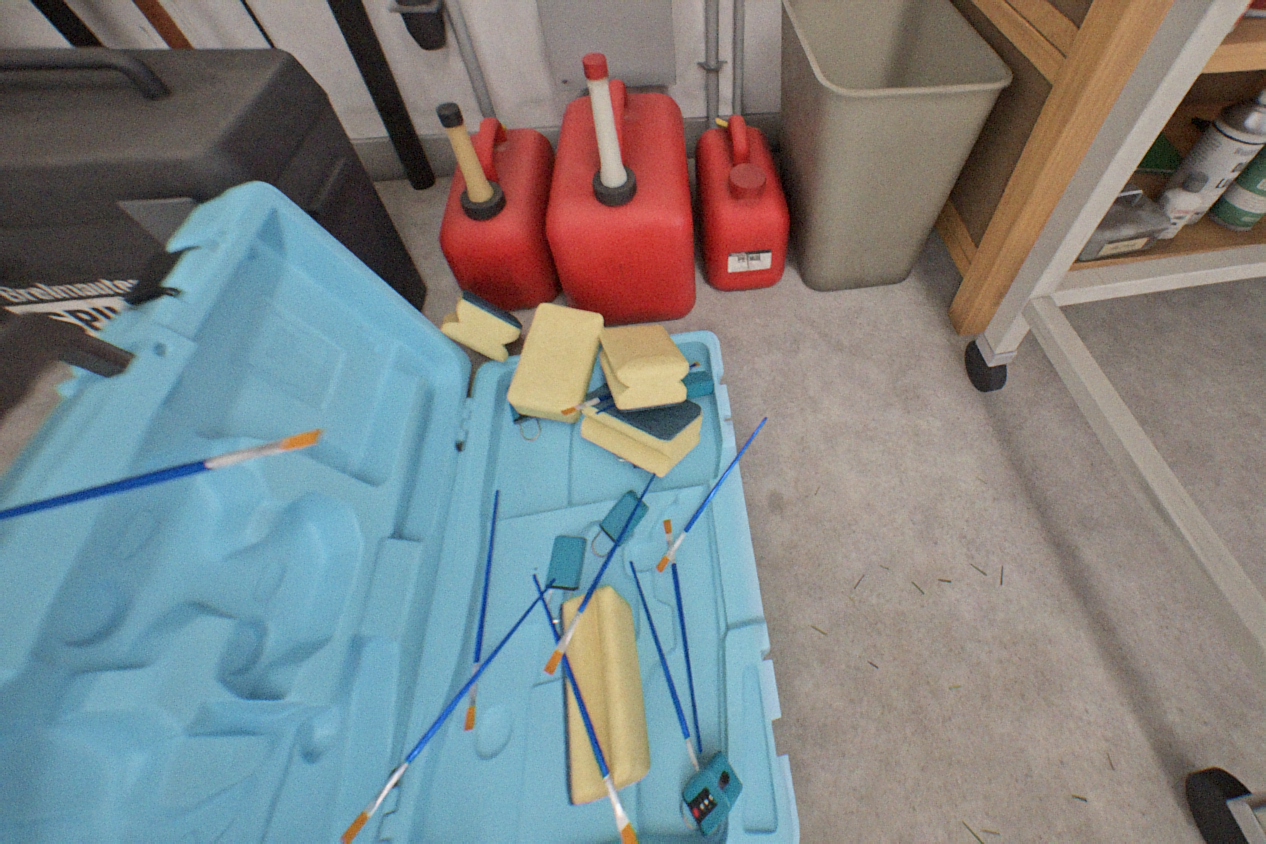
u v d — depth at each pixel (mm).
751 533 650
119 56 492
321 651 423
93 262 521
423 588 532
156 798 329
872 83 946
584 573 591
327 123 628
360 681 479
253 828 381
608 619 478
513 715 507
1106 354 845
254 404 461
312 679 412
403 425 565
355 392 563
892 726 538
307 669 411
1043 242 611
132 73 498
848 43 890
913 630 592
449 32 876
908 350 834
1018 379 809
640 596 561
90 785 319
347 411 547
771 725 491
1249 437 764
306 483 445
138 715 327
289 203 503
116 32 806
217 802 365
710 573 596
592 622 487
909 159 706
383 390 595
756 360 810
